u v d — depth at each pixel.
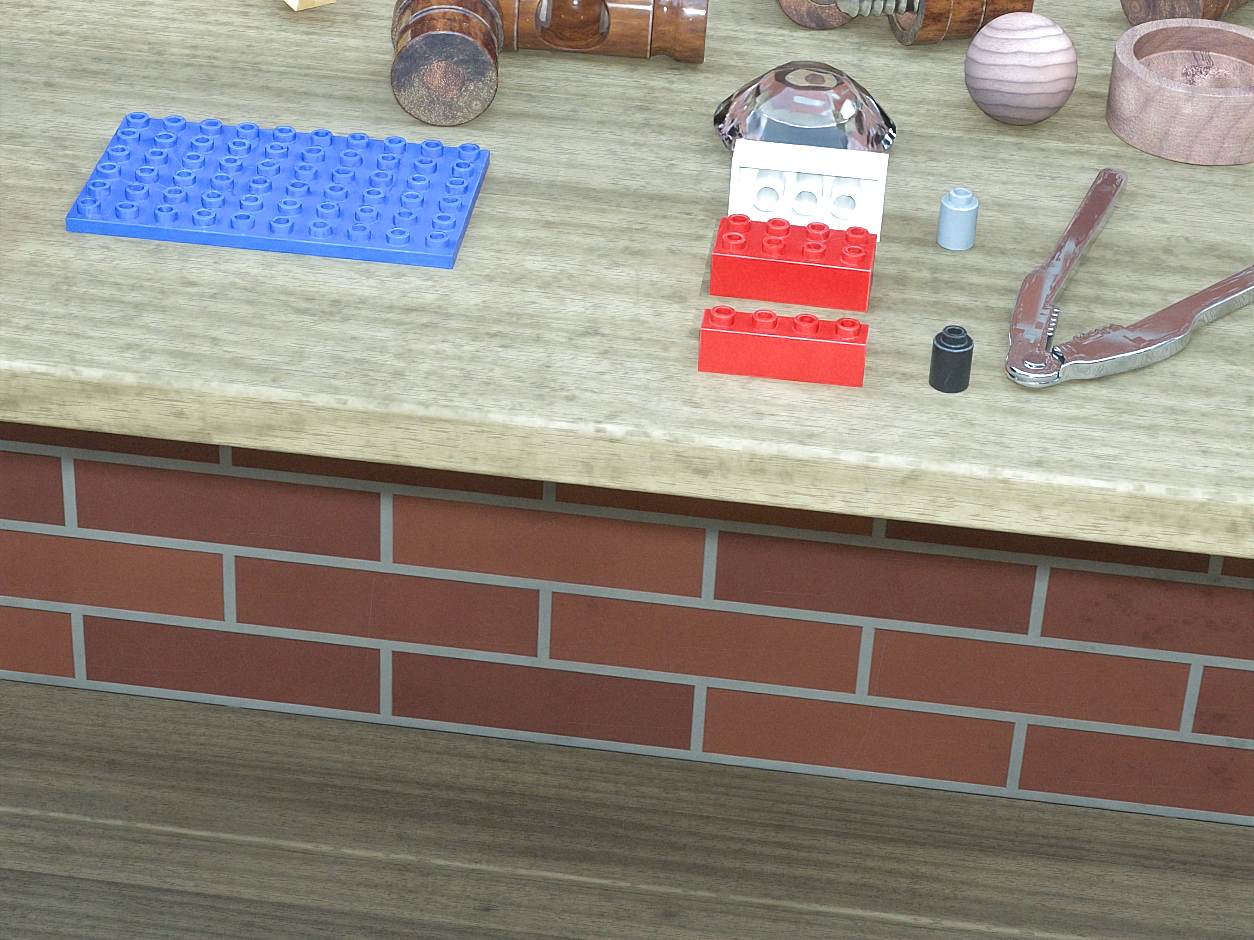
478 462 1.162
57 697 2.173
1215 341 1.223
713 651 2.100
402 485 2.061
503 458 1.159
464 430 1.155
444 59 1.331
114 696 2.177
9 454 2.089
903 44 1.441
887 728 2.115
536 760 2.138
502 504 2.058
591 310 1.220
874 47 1.441
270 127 1.343
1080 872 2.063
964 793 2.129
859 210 1.292
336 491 2.070
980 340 1.215
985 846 2.081
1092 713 2.086
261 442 1.170
